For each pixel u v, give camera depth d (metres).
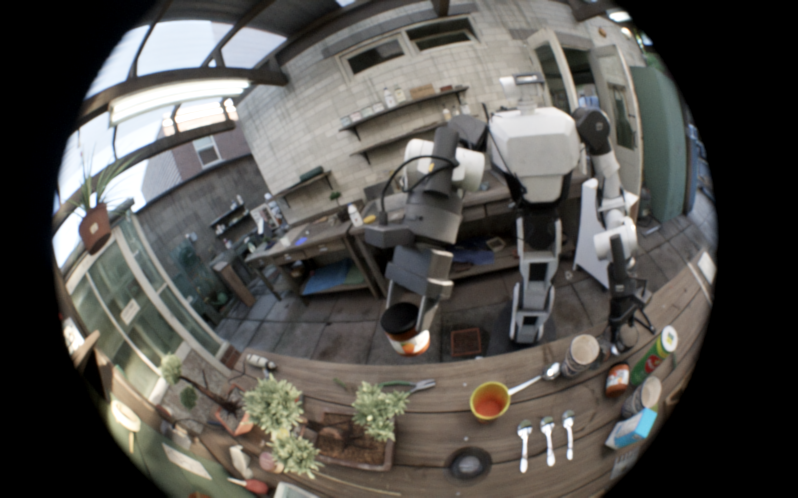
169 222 2.543
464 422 0.354
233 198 4.222
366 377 0.569
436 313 1.729
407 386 0.502
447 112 1.510
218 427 0.428
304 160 2.089
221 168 3.891
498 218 2.046
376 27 1.202
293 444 0.200
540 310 0.786
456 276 1.776
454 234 0.294
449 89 1.359
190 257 2.779
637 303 0.190
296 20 1.004
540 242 0.614
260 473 0.275
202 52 0.656
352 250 1.842
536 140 0.392
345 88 1.608
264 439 0.404
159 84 0.381
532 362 0.402
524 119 0.397
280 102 1.740
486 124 0.464
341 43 1.330
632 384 0.142
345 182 2.160
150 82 0.308
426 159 0.288
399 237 0.258
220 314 2.953
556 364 0.351
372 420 0.236
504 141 0.443
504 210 1.355
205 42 0.568
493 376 0.428
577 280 1.278
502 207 1.347
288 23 0.994
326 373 0.622
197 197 3.236
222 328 2.715
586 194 1.003
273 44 1.228
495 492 0.155
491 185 1.435
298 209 2.457
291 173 2.199
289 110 1.785
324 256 2.793
